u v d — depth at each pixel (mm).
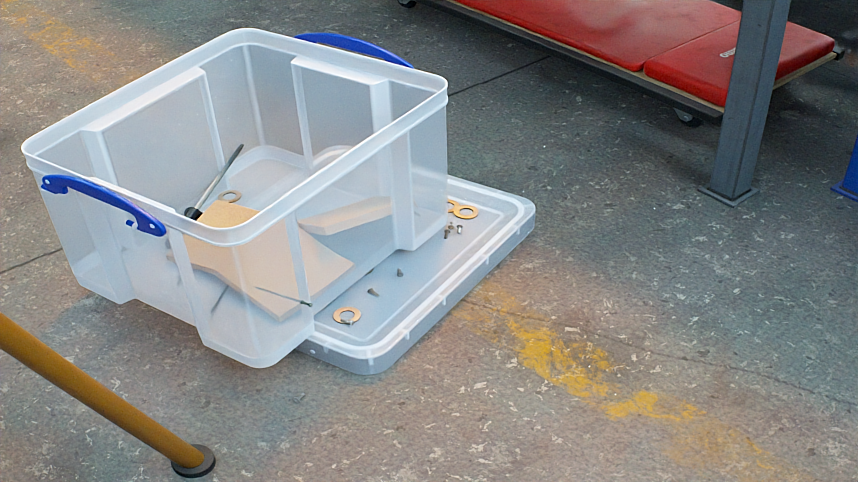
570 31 1961
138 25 2292
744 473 1215
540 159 1789
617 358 1389
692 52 1841
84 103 2004
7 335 928
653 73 1818
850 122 1873
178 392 1357
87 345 1434
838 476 1201
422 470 1241
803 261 1543
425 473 1237
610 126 1872
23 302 1513
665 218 1642
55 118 1961
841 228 1608
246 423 1310
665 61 1813
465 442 1276
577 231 1620
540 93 1976
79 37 2257
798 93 1964
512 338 1428
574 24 1987
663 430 1280
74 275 1563
